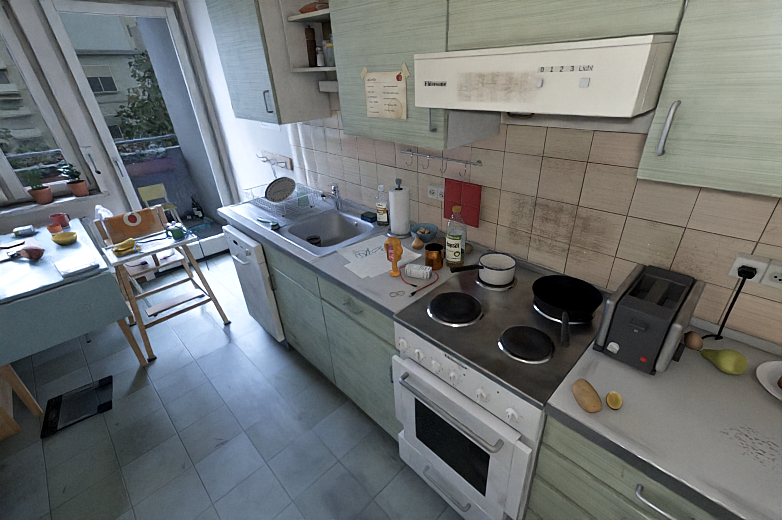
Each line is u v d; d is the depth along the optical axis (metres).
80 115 2.713
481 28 0.957
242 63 1.924
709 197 1.018
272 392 2.135
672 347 0.910
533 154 1.323
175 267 3.547
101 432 1.964
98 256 2.164
